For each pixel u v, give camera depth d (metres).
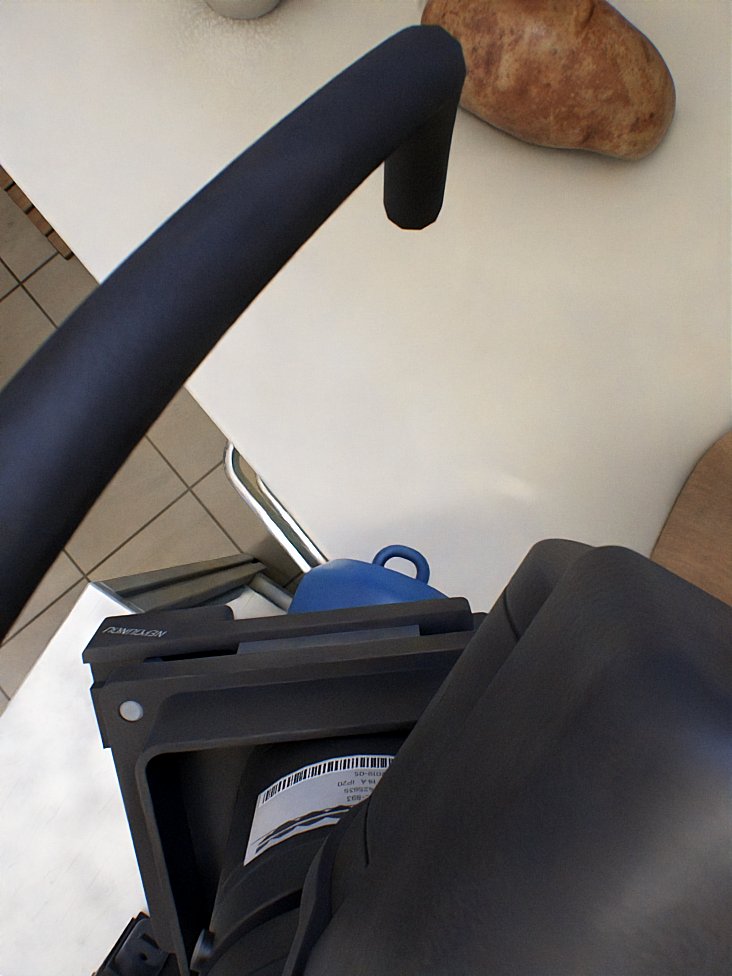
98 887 0.547
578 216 0.361
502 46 0.316
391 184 0.083
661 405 0.357
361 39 0.367
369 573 0.238
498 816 0.052
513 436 0.358
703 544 0.339
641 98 0.320
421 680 0.166
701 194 0.360
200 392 0.362
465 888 0.052
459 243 0.362
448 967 0.051
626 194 0.361
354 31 0.367
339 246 0.363
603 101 0.319
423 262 0.362
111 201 0.367
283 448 0.360
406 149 0.076
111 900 0.546
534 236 0.361
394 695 0.162
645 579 0.062
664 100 0.326
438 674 0.167
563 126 0.331
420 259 0.362
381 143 0.054
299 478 0.359
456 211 0.363
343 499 0.358
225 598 0.955
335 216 0.364
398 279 0.362
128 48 0.370
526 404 0.358
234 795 0.180
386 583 0.236
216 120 0.367
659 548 0.352
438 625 0.186
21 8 0.372
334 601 0.235
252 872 0.133
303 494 0.359
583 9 0.309
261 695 0.168
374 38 0.367
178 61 0.369
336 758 0.149
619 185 0.361
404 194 0.083
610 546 0.070
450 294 0.361
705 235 0.360
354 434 0.360
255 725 0.158
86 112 0.369
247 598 1.087
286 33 0.368
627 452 0.356
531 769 0.052
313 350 0.362
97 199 0.367
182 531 1.244
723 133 0.361
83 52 0.370
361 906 0.073
